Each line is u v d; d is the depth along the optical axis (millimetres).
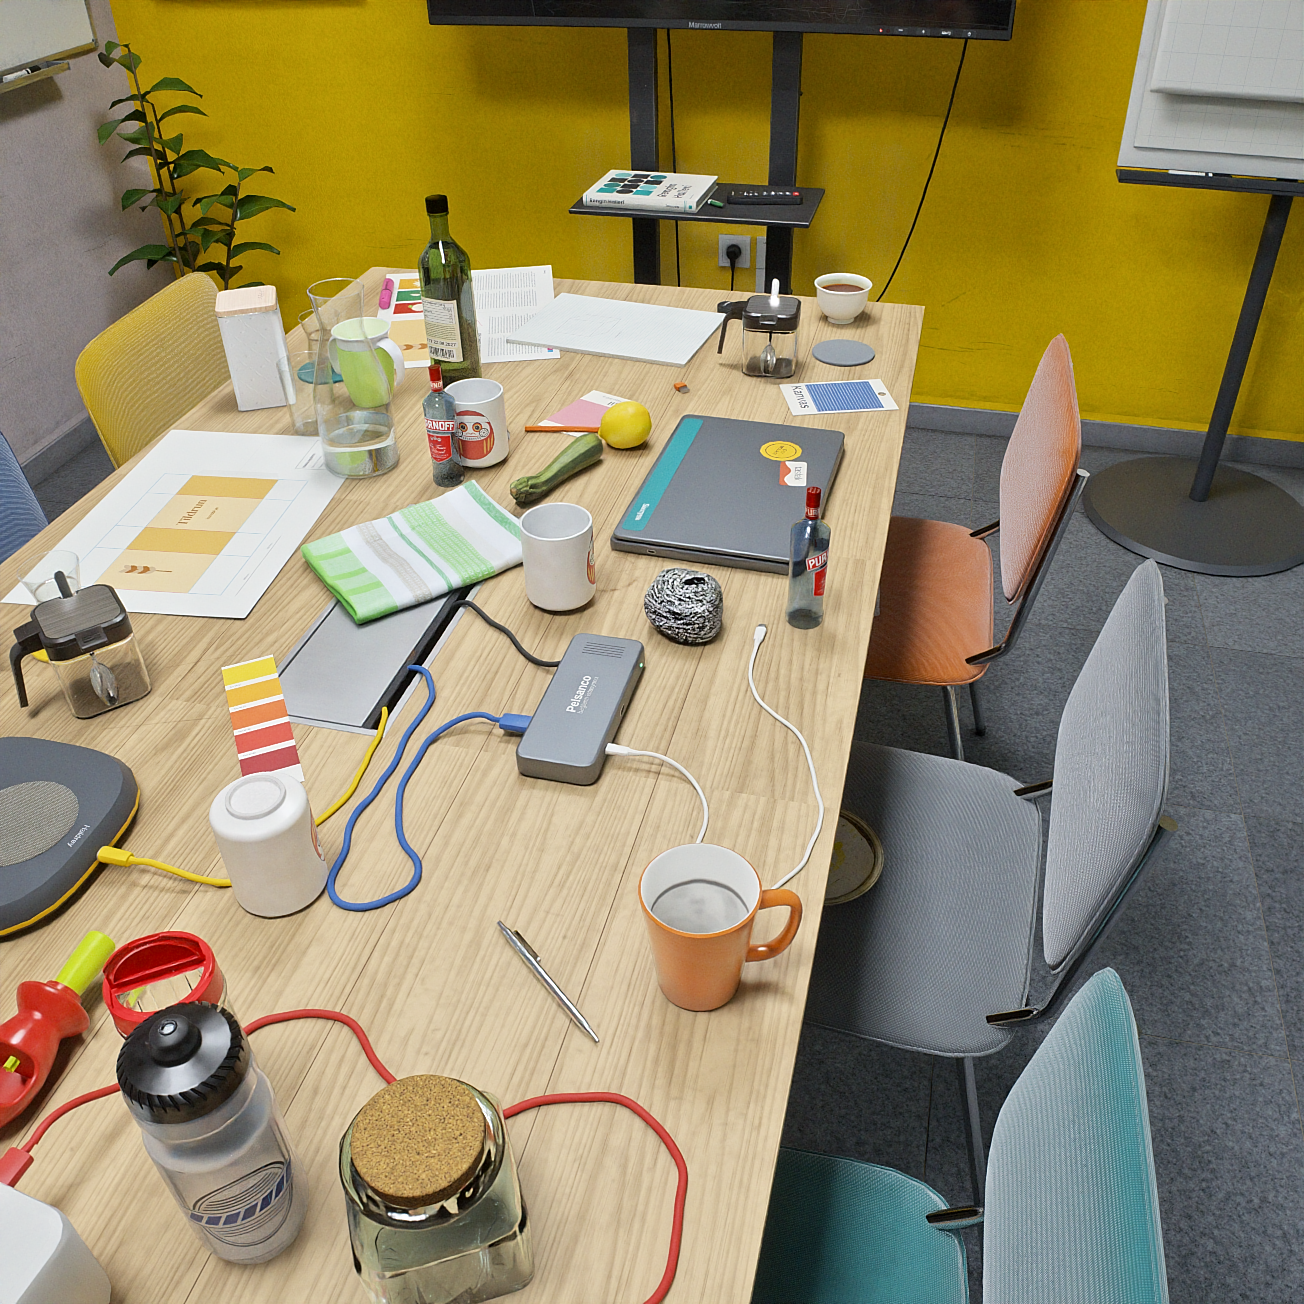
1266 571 2588
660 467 1451
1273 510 2771
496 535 1340
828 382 1693
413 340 1849
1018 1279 767
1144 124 2328
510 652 1193
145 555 1353
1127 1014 755
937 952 1225
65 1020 803
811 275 3028
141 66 3125
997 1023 1157
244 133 3172
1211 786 2062
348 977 874
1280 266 2726
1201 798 2039
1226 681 2297
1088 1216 687
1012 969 1215
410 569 1285
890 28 2290
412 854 965
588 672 1123
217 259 3429
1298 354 2834
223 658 1193
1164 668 1048
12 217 2832
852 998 1187
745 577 1295
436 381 1392
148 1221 723
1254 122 2274
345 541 1330
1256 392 2916
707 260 3073
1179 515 2750
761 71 2761
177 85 2840
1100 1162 697
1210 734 2173
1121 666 1115
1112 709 1093
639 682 1151
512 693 1140
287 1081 804
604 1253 705
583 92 2892
